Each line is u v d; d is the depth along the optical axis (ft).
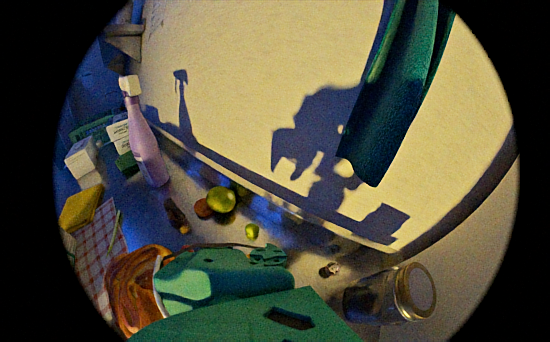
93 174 0.494
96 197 0.382
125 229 0.418
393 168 0.503
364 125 0.434
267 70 0.525
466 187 0.301
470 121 0.199
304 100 0.542
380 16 0.203
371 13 0.211
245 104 0.678
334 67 0.411
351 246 0.640
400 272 0.299
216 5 0.347
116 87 2.834
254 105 0.659
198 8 0.366
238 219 0.788
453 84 0.189
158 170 0.716
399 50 0.210
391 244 0.713
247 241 0.685
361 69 0.369
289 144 0.696
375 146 0.295
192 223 0.664
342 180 0.663
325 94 0.489
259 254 0.190
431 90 0.263
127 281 0.188
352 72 0.392
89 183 0.414
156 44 0.660
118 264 0.211
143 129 0.528
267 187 0.952
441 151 0.340
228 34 0.462
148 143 0.578
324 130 0.576
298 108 0.574
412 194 0.501
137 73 1.187
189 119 0.989
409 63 0.167
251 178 0.982
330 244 0.708
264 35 0.423
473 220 0.223
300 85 0.511
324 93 0.489
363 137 0.415
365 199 0.653
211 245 0.192
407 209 0.549
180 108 0.979
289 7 0.304
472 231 0.208
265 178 0.913
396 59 0.232
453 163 0.319
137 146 0.518
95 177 0.492
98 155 0.676
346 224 0.805
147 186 0.729
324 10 0.273
